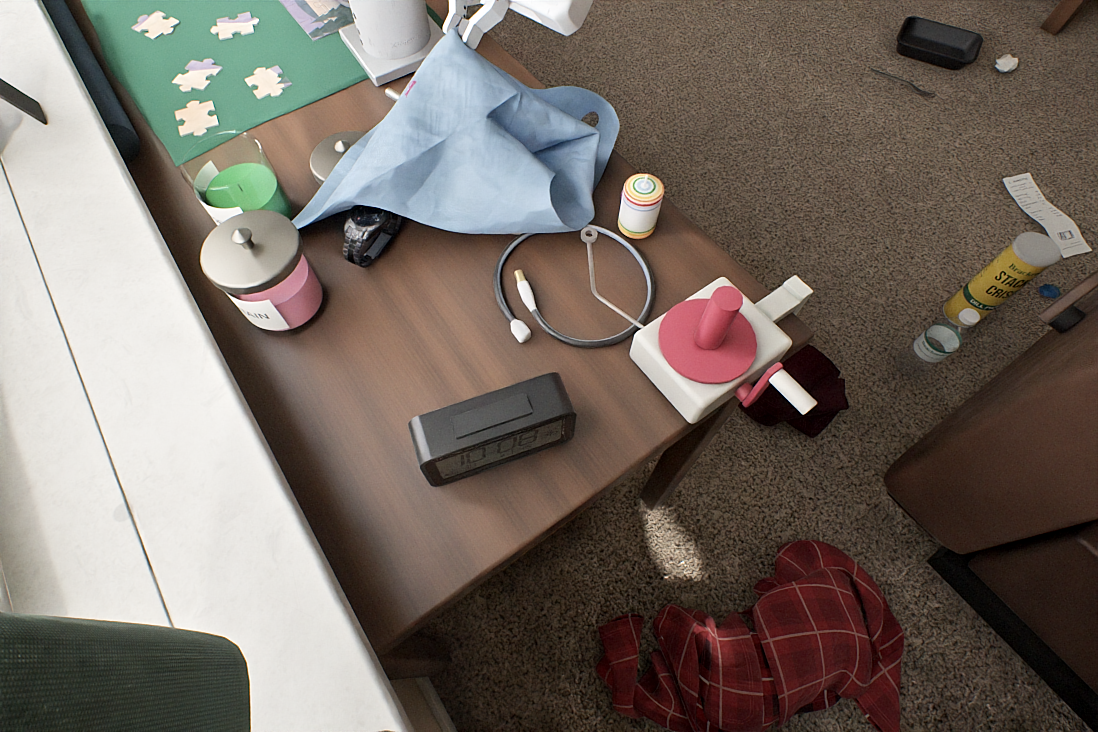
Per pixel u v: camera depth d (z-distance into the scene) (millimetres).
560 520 492
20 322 499
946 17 1814
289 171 684
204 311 597
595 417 530
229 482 428
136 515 419
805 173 1536
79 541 411
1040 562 888
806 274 1389
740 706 907
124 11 838
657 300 586
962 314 1090
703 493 1156
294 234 520
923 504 978
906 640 1026
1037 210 1447
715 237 1448
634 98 1689
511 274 606
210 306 599
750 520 1129
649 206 576
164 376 470
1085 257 1386
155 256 527
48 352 484
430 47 755
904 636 1029
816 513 1131
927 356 1182
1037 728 961
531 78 747
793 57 1750
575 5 482
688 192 1518
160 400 460
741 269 600
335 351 570
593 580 1088
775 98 1671
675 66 1748
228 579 396
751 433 1210
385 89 746
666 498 1112
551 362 557
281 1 834
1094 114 1602
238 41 799
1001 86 1664
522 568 1102
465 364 559
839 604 968
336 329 582
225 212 579
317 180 672
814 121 1623
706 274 599
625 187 581
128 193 564
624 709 960
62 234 543
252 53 786
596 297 590
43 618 197
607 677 998
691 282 595
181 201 668
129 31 815
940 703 981
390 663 624
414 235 634
